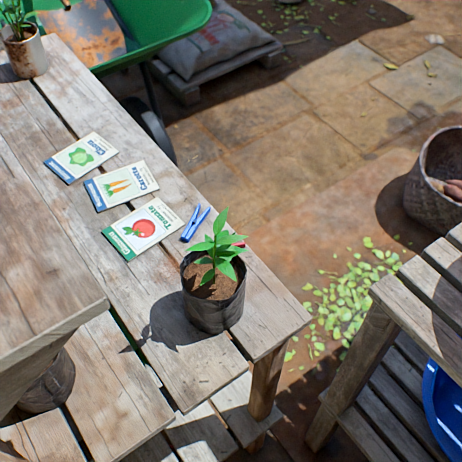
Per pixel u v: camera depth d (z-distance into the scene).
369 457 0.974
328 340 1.452
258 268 0.751
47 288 0.350
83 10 1.702
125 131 0.929
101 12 1.703
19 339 0.327
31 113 0.959
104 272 0.746
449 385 1.052
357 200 1.771
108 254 0.766
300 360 1.416
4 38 0.992
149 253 0.767
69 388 0.624
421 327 0.651
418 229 1.696
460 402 1.031
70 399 0.633
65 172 0.860
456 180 1.775
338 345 1.443
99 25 1.700
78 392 0.639
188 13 1.550
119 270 0.749
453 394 1.040
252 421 1.048
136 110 1.547
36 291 0.349
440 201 1.550
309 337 1.455
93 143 0.903
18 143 0.910
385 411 1.021
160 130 1.538
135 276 0.743
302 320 0.700
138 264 0.755
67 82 1.015
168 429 1.036
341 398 0.956
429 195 1.572
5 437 0.605
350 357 0.841
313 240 1.666
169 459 1.002
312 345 1.443
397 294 0.680
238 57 2.134
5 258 0.365
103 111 0.962
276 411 1.061
